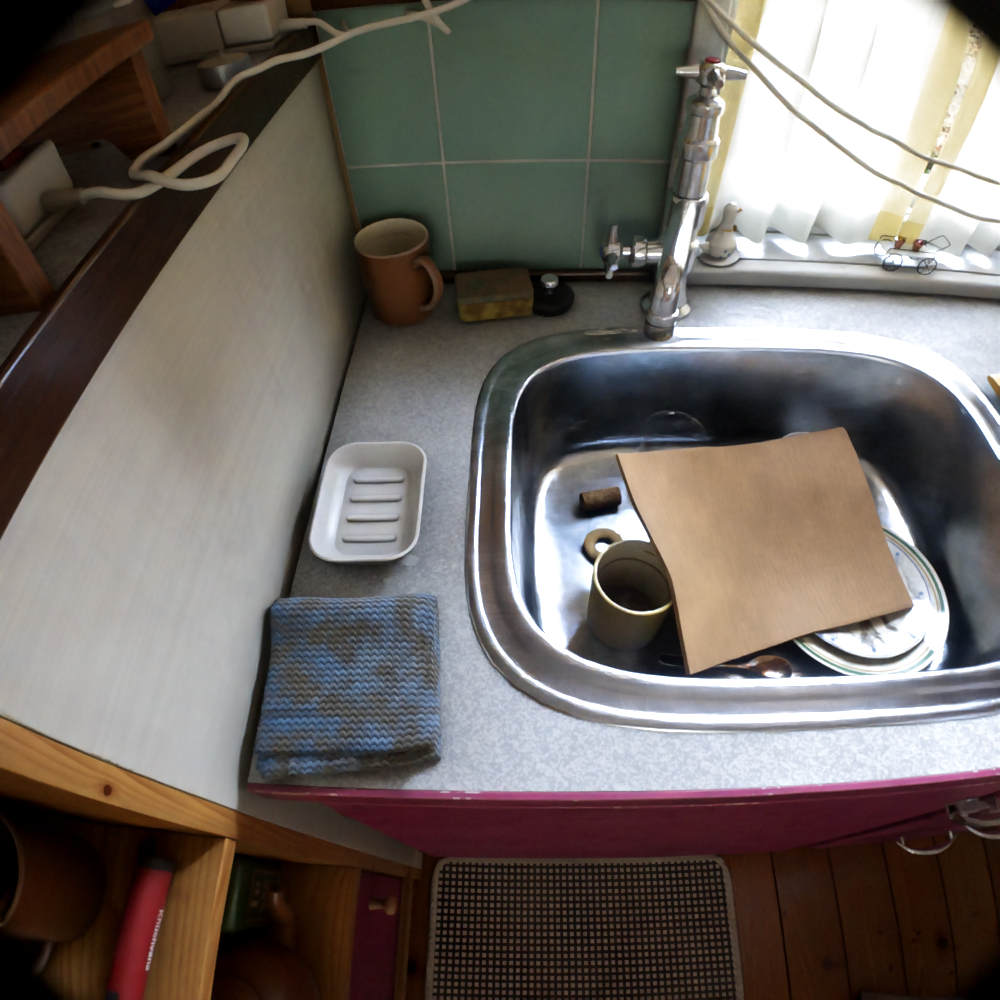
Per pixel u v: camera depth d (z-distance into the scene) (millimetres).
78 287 228
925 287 667
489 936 962
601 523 665
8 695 196
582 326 644
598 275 683
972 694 394
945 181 593
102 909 329
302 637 419
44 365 212
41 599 216
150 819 295
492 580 461
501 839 654
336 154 577
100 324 244
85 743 237
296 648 416
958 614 562
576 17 474
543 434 666
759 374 640
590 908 984
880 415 652
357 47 493
